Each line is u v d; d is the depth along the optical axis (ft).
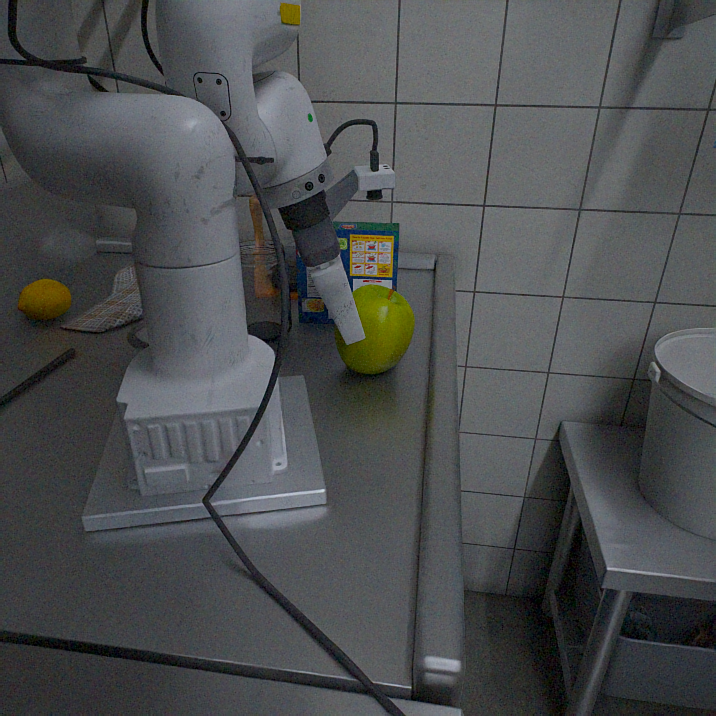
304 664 1.155
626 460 3.289
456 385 1.976
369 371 2.107
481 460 3.877
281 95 1.612
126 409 1.415
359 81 2.887
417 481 1.639
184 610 1.263
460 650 1.111
